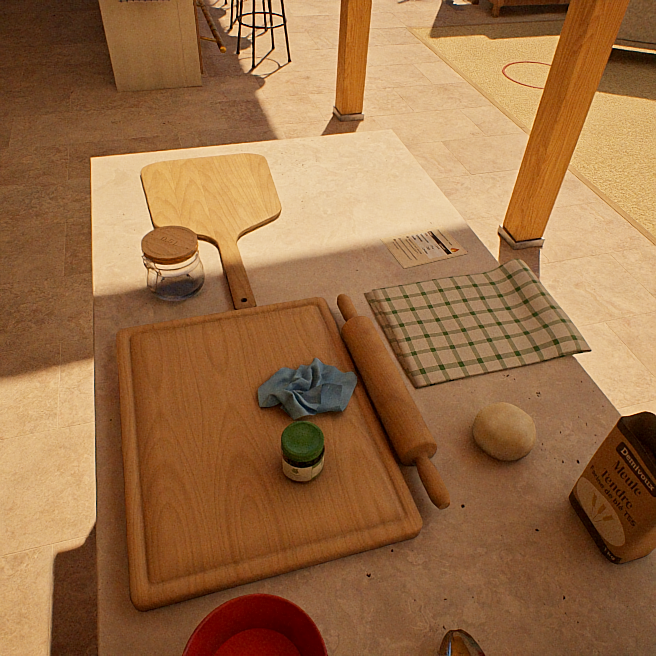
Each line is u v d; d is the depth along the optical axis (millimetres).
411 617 672
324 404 855
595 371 2194
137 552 690
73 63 4113
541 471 821
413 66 4356
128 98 3739
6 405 1963
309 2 5399
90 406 1975
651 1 4198
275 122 3583
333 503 747
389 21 5099
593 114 3873
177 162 1373
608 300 2496
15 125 3407
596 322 2392
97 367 923
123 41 3601
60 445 1860
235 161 1388
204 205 1247
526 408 901
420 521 734
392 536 720
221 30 4743
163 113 3605
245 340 949
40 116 3504
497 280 1110
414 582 701
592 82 2223
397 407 823
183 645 640
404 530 725
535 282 1080
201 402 854
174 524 717
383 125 3618
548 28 5151
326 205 1289
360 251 1173
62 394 2007
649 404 2089
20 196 2874
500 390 925
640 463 652
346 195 1323
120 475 787
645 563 731
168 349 927
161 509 731
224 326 970
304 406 842
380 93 3970
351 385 887
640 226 2921
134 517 722
